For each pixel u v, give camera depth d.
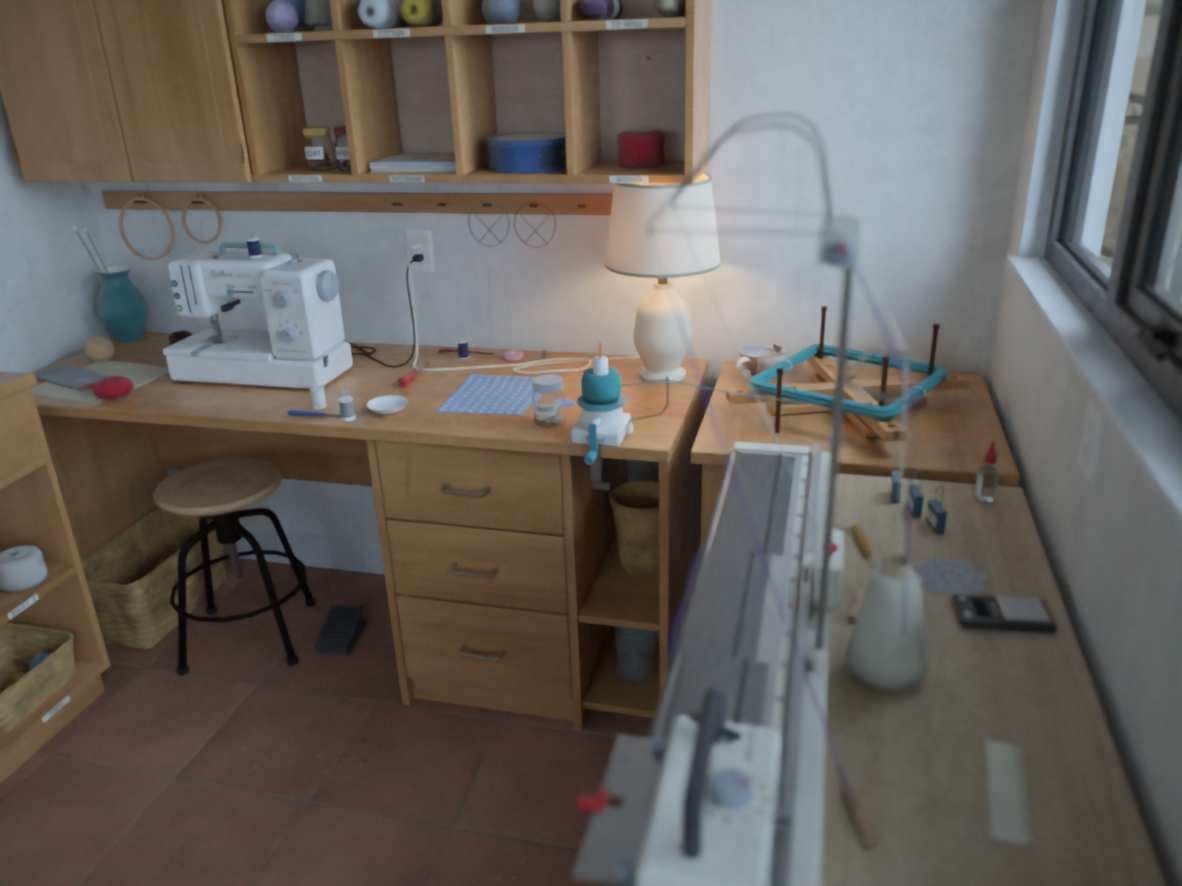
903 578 1.134
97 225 2.668
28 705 2.186
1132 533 1.140
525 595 2.103
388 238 2.466
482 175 2.075
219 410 2.136
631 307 2.375
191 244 2.621
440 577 2.142
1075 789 1.020
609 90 2.172
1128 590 1.140
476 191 2.356
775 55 2.064
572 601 2.077
